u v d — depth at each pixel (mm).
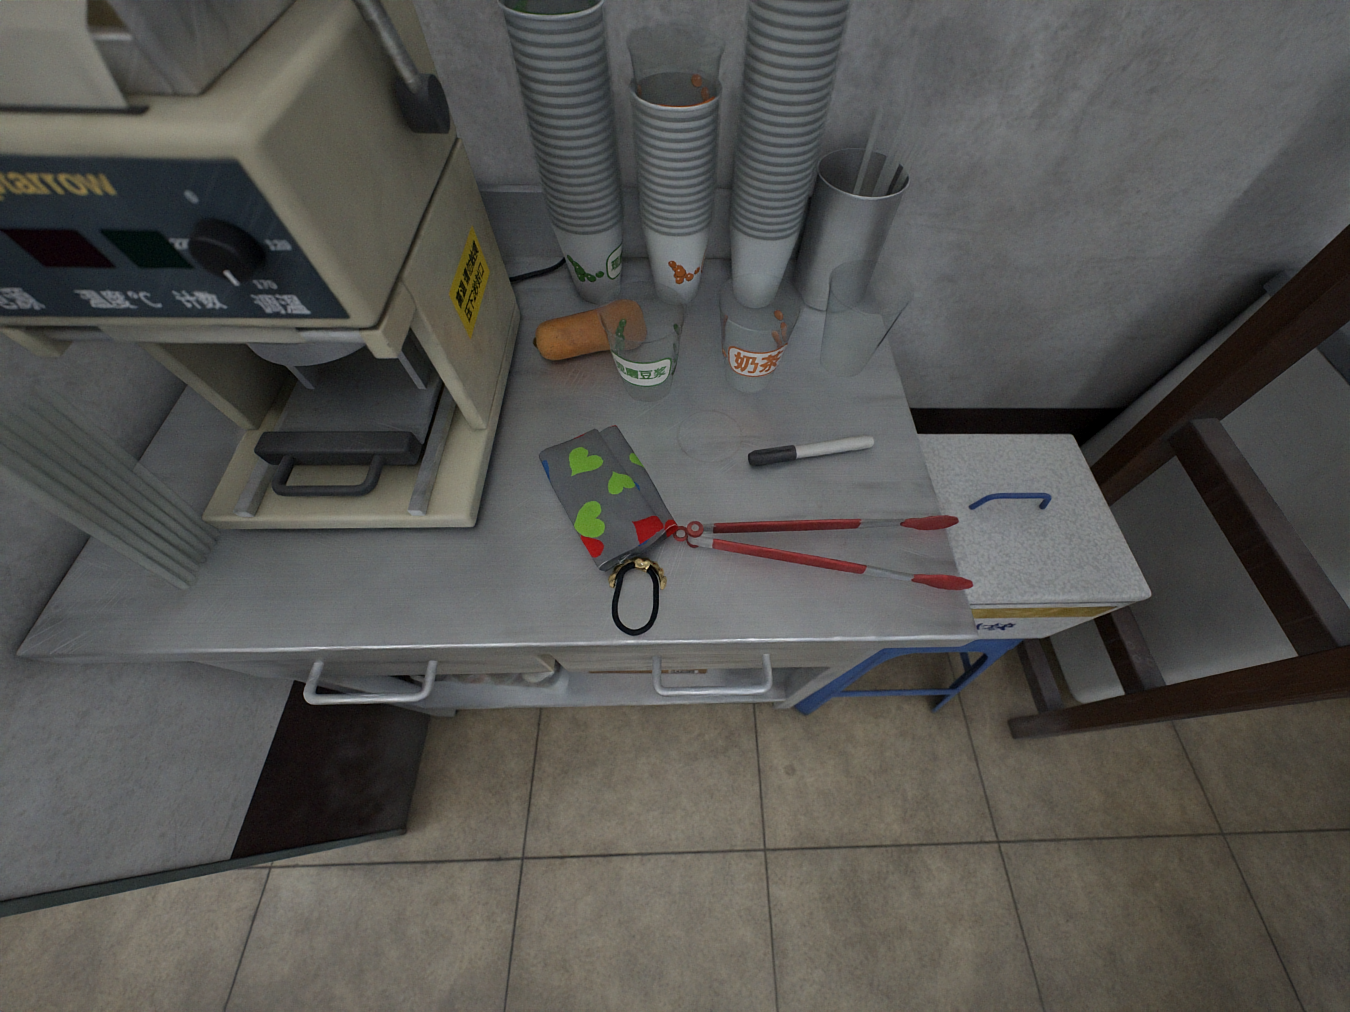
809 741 1125
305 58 261
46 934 924
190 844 572
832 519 474
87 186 237
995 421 1071
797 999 912
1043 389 985
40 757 438
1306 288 496
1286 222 692
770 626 445
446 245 413
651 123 465
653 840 1024
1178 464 887
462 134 573
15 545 422
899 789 1084
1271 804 1092
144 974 901
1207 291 790
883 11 489
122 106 225
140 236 258
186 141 224
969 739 1138
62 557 455
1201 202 664
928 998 918
